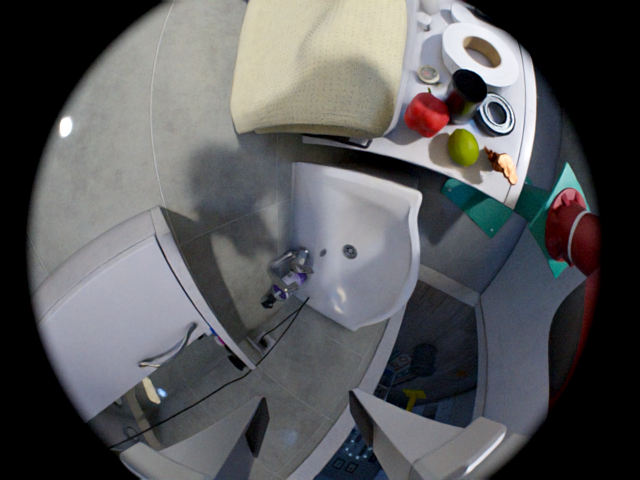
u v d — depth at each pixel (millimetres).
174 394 318
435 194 880
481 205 686
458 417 897
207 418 302
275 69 130
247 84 155
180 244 276
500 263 702
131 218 163
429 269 1122
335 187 433
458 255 927
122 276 98
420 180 905
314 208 501
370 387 474
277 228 537
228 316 486
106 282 79
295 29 82
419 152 257
